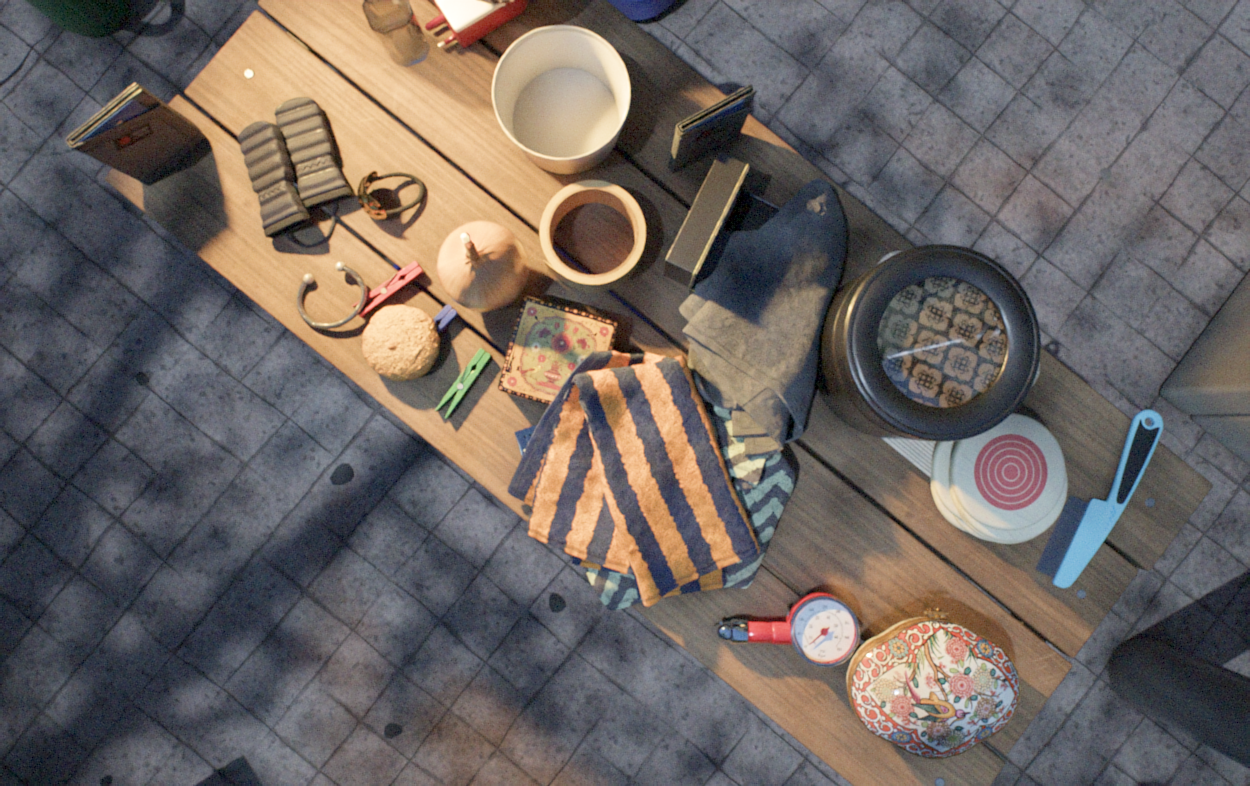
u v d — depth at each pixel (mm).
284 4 792
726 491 721
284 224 755
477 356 769
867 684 714
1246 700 1146
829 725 769
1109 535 787
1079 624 781
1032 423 718
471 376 767
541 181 790
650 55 800
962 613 779
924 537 782
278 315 775
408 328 749
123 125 689
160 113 709
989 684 706
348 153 786
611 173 792
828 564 778
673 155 749
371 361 752
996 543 783
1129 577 785
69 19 1384
